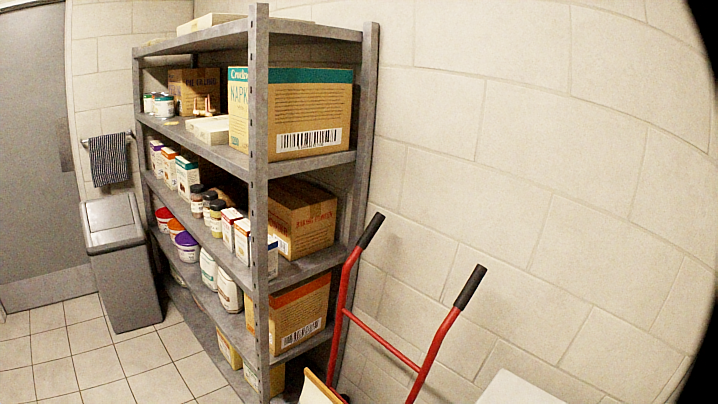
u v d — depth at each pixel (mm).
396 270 1048
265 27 691
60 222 1893
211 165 1739
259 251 882
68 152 1812
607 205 472
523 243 676
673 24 184
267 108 763
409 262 997
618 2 317
